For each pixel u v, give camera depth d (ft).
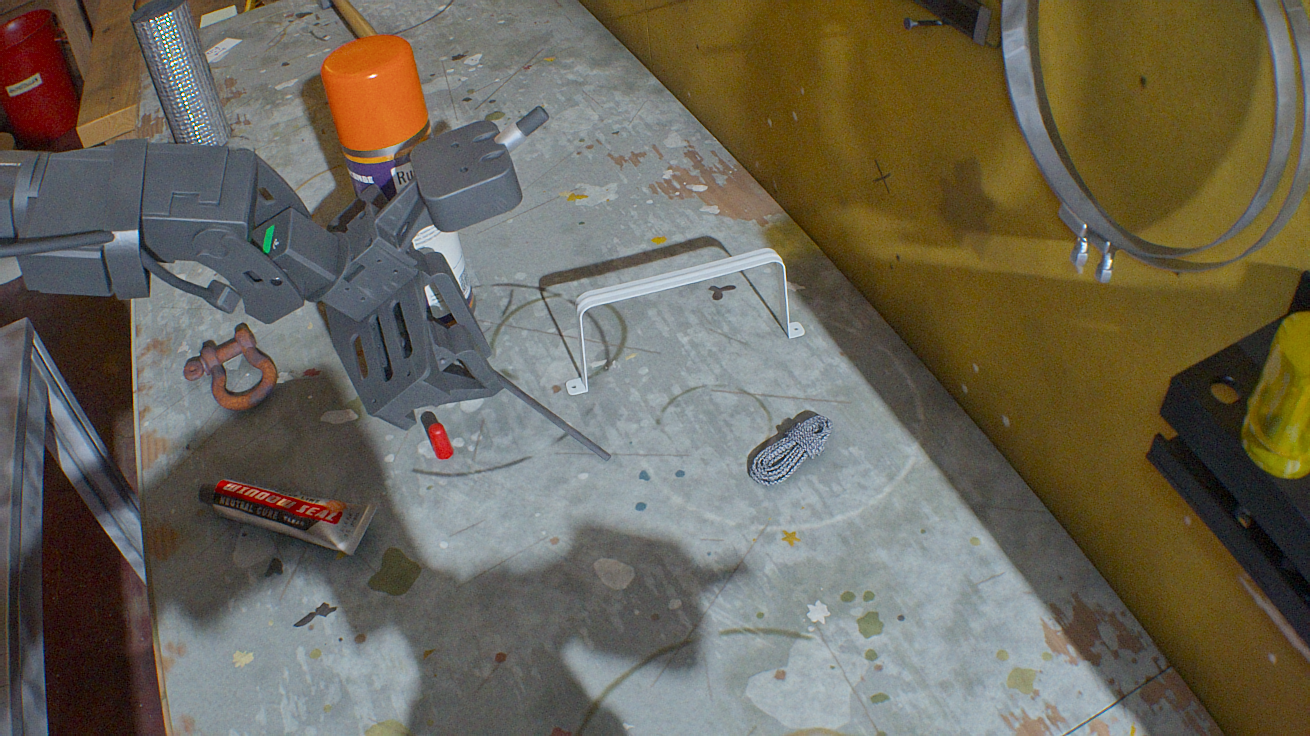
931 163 1.761
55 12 10.747
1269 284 1.078
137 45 4.483
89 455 2.906
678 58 2.761
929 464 1.849
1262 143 1.014
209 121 2.908
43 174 1.390
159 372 2.250
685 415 2.000
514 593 1.741
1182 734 1.384
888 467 1.855
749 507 1.825
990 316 1.749
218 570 1.823
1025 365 1.690
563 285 2.316
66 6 9.231
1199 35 1.048
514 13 3.405
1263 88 0.980
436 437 1.936
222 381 2.152
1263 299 1.096
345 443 2.032
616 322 2.210
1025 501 1.761
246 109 3.142
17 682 1.809
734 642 1.630
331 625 1.719
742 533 1.786
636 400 2.041
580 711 1.566
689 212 2.467
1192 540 1.368
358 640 1.693
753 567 1.732
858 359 2.061
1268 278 1.077
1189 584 1.399
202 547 1.866
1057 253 1.498
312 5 3.717
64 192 1.385
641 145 2.702
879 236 2.049
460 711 1.581
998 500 1.770
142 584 5.703
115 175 1.404
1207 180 1.128
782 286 2.040
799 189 2.336
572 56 3.118
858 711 1.513
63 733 4.948
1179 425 1.012
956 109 1.623
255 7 4.029
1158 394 1.361
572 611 1.704
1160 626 1.500
